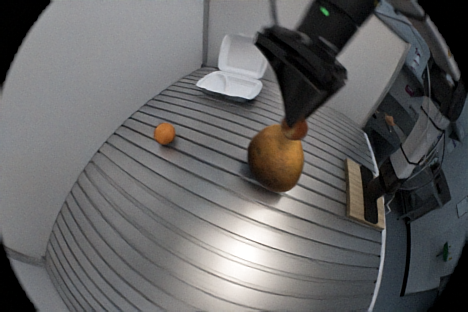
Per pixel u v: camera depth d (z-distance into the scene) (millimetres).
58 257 110
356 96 471
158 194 281
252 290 194
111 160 308
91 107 243
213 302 175
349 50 333
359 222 276
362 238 254
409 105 604
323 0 51
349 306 144
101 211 230
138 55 306
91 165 288
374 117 623
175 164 326
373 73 335
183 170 331
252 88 560
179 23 358
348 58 364
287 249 242
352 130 514
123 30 195
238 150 365
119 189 280
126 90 342
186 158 336
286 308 169
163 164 321
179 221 255
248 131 407
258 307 180
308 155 383
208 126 403
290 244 248
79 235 178
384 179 228
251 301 181
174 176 307
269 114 467
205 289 197
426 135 77
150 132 373
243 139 388
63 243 143
